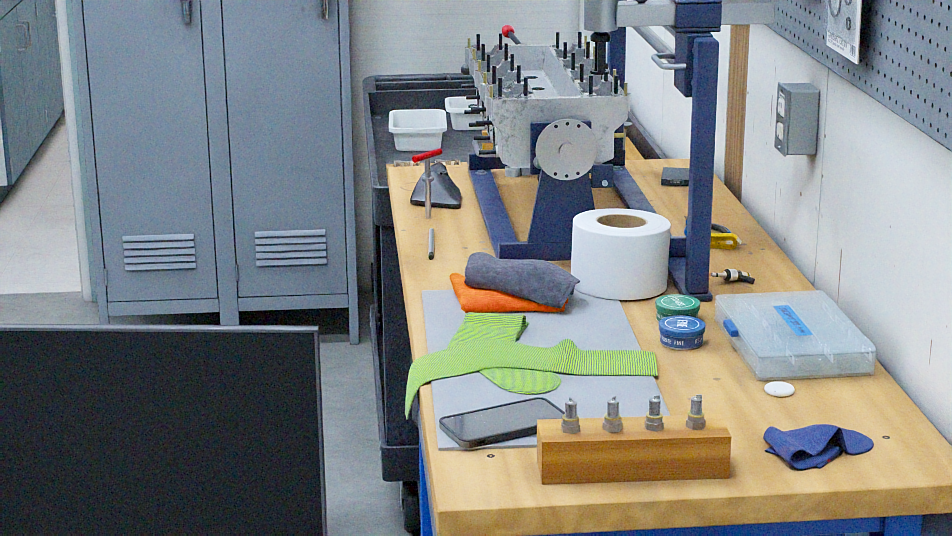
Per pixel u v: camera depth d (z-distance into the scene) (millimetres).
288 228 4561
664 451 1848
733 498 1824
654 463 1852
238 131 4454
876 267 2241
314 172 4513
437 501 1816
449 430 1961
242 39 4369
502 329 2291
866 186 2272
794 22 2531
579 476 1852
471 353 2213
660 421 1862
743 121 2961
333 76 4427
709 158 2365
